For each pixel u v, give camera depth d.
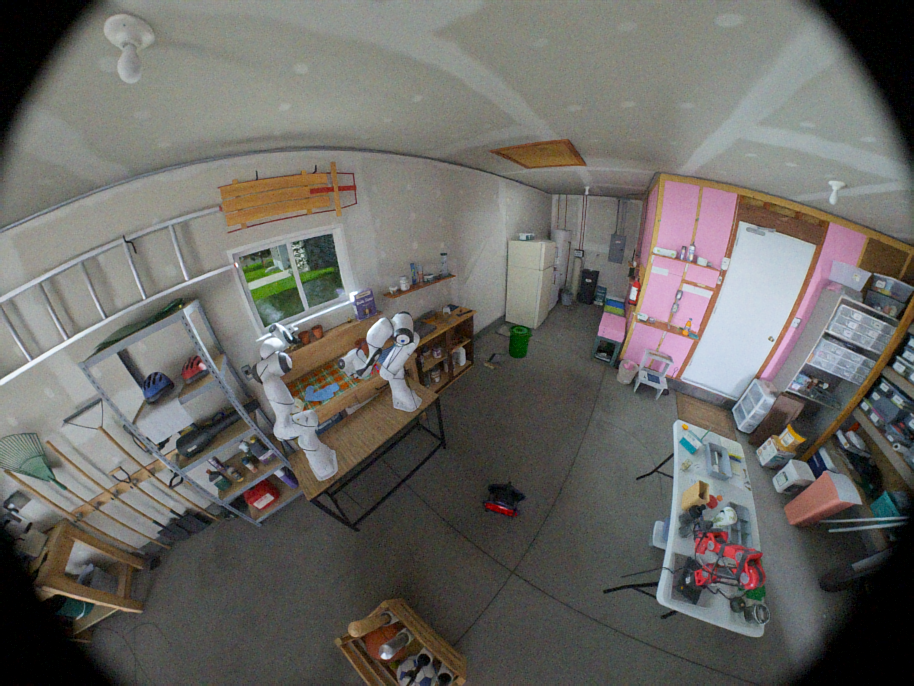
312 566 0.915
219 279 0.947
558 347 3.311
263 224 1.067
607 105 0.658
